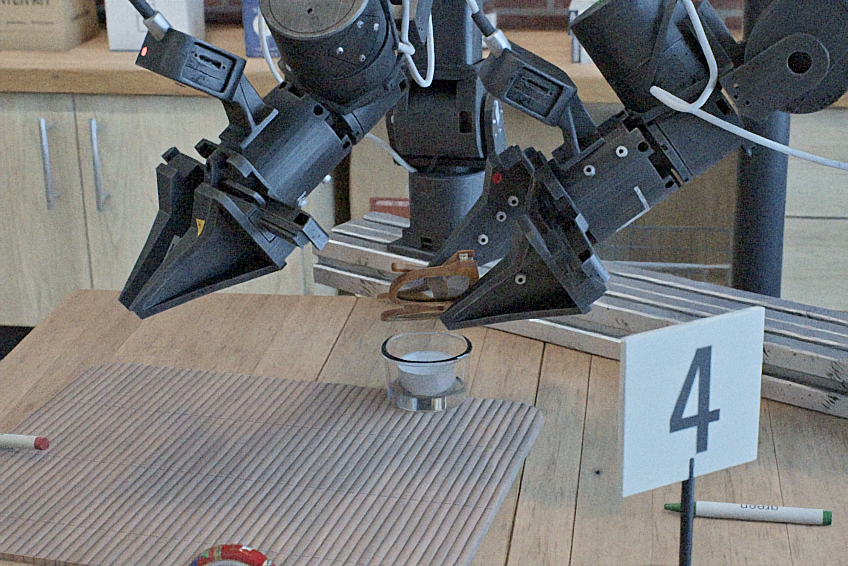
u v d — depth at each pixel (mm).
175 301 876
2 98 2806
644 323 1079
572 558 849
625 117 901
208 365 1113
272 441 984
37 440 959
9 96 2803
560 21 2989
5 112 2815
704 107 883
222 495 917
